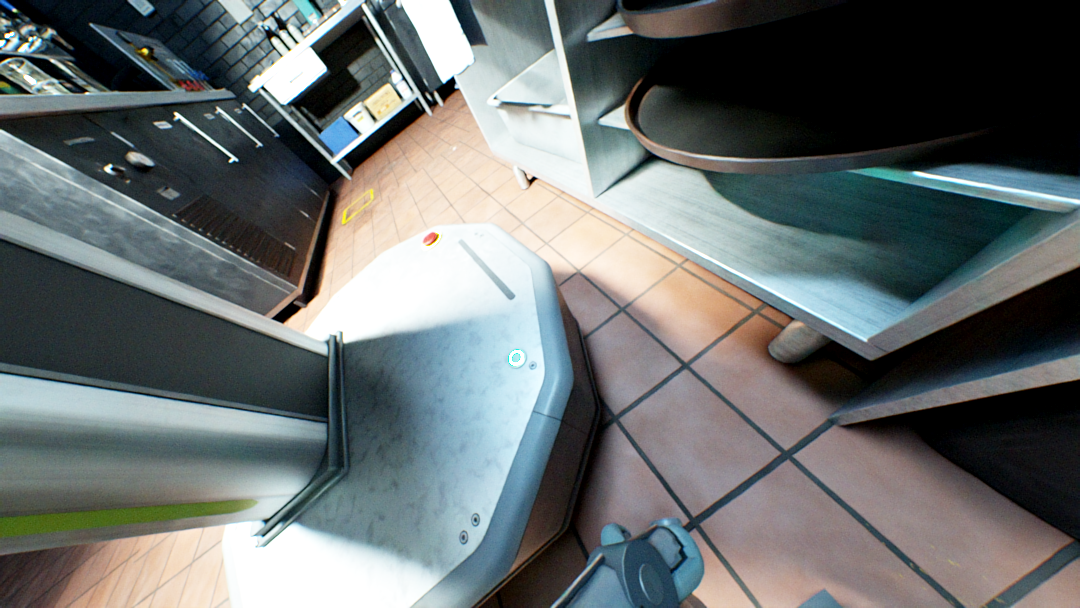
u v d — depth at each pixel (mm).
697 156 212
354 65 2405
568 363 236
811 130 192
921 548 229
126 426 164
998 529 217
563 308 326
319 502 261
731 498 303
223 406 219
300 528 254
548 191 839
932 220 229
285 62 1842
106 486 155
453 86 2859
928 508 239
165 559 695
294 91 1955
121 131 845
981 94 151
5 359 141
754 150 206
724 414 349
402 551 200
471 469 212
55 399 147
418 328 345
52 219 691
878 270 228
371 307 432
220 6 1872
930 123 156
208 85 2019
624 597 66
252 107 2271
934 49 182
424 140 2018
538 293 286
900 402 214
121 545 835
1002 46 161
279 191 1500
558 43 289
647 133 283
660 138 268
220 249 916
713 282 452
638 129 296
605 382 443
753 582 262
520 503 187
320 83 2377
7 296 158
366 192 1930
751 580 263
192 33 1888
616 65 328
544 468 201
